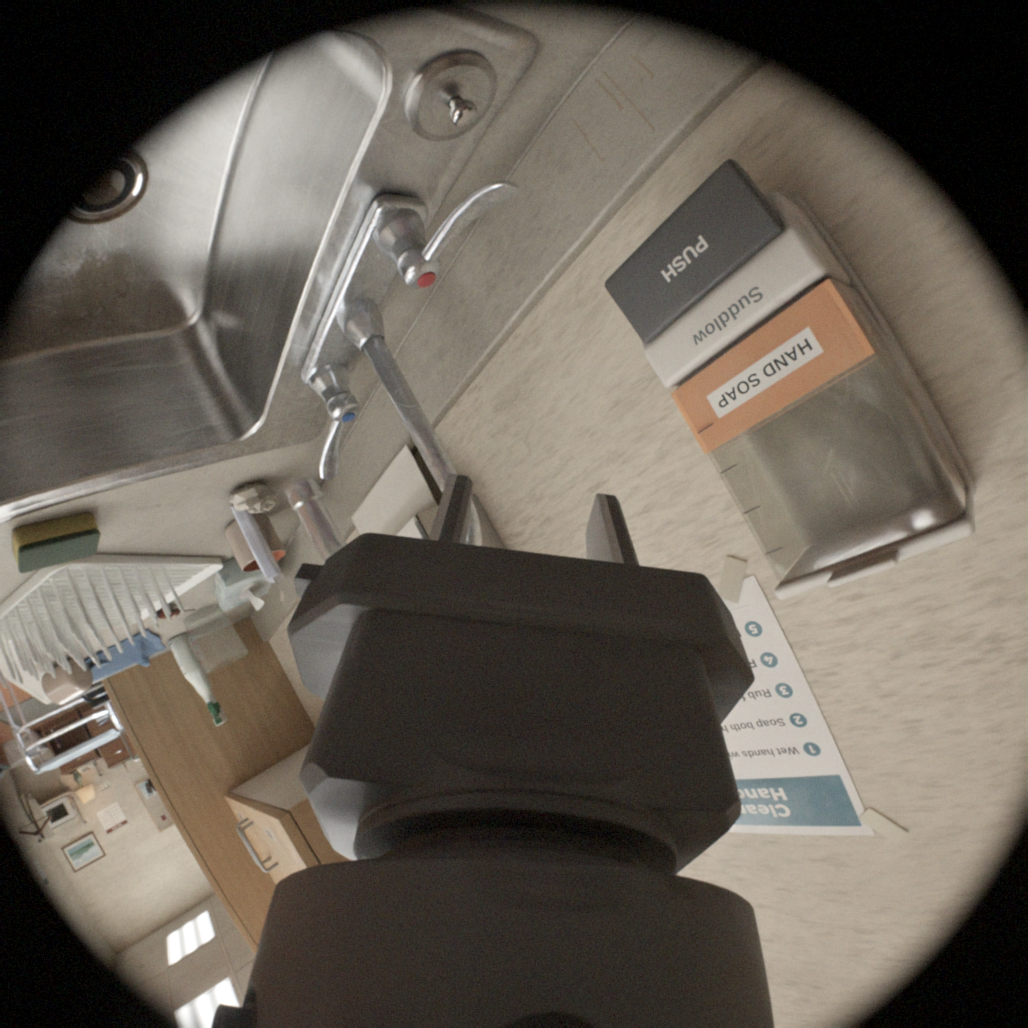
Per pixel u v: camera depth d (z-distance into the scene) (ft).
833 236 0.973
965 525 0.758
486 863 0.193
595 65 1.084
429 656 0.337
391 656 0.333
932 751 1.194
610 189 1.204
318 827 2.269
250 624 5.174
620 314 1.385
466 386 1.867
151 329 1.840
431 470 1.519
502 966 0.165
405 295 1.689
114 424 1.707
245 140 1.301
